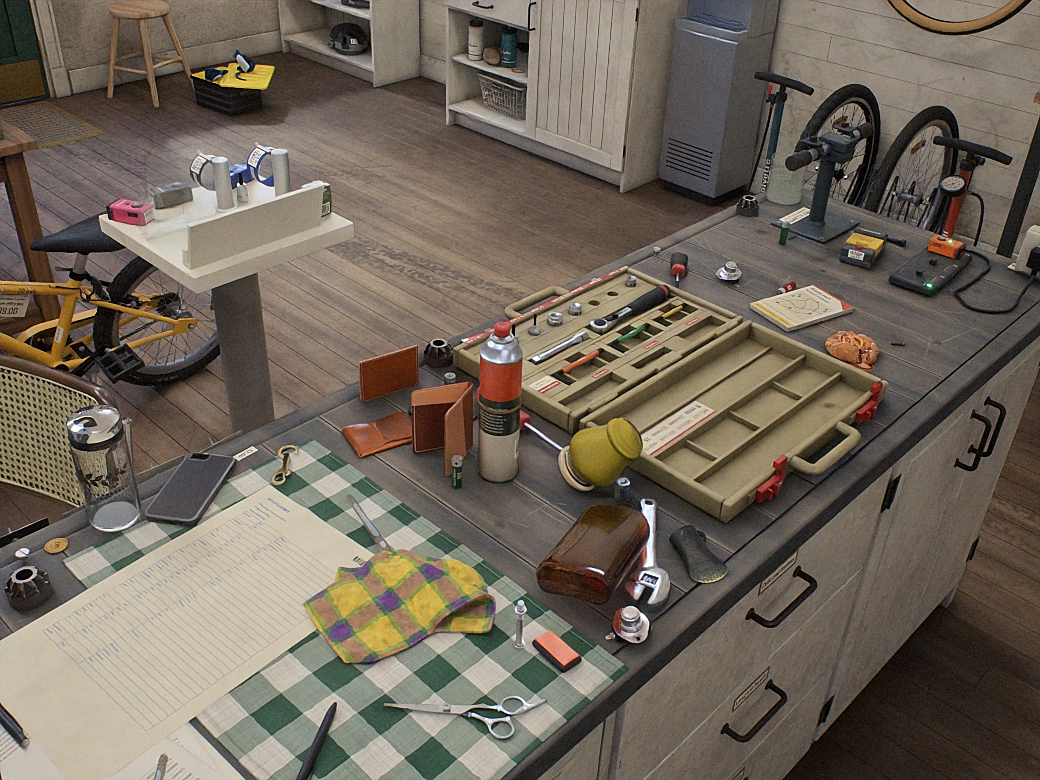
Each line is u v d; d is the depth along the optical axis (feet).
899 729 7.165
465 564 4.242
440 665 3.787
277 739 3.497
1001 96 12.211
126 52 18.184
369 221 13.853
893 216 13.697
